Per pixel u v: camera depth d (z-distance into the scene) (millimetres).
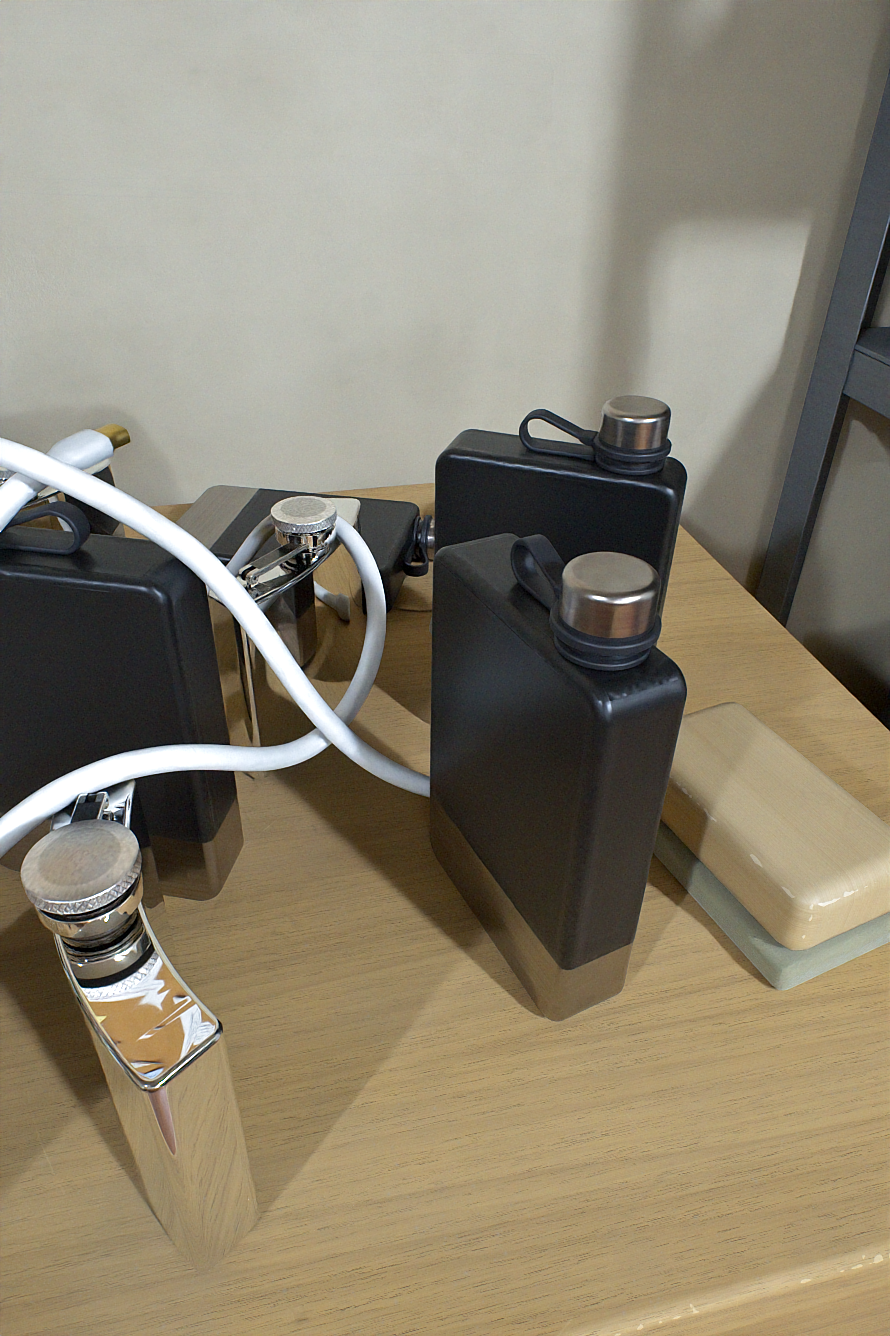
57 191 516
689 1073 285
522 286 606
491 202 572
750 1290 238
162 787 303
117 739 294
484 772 289
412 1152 264
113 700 284
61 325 555
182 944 322
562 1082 282
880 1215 252
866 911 307
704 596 524
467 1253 243
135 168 519
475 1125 271
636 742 230
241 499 554
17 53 478
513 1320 231
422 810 378
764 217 618
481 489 345
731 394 688
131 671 276
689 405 685
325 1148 265
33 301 544
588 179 578
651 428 315
